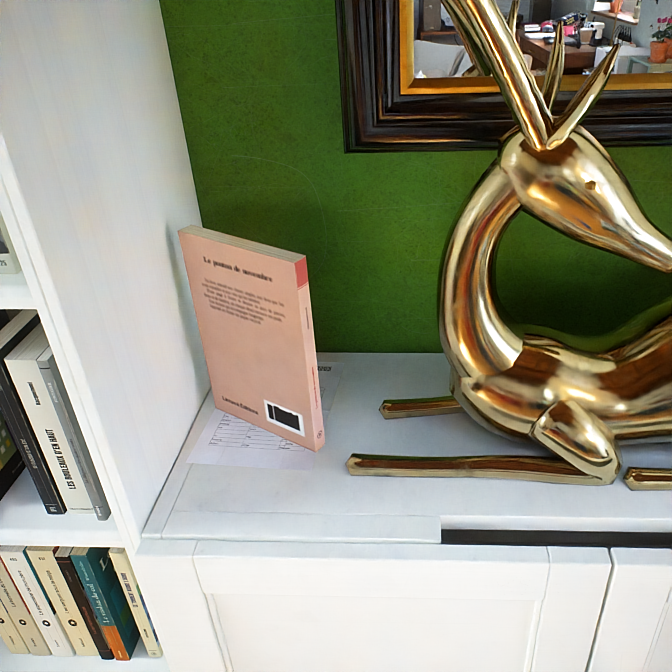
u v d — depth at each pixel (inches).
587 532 21.68
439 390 27.45
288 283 20.56
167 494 22.50
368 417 25.97
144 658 26.87
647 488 22.13
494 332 20.86
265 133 24.89
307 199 26.27
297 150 25.20
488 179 18.52
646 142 22.92
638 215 18.44
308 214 26.62
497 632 22.31
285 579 20.71
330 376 28.45
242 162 25.54
